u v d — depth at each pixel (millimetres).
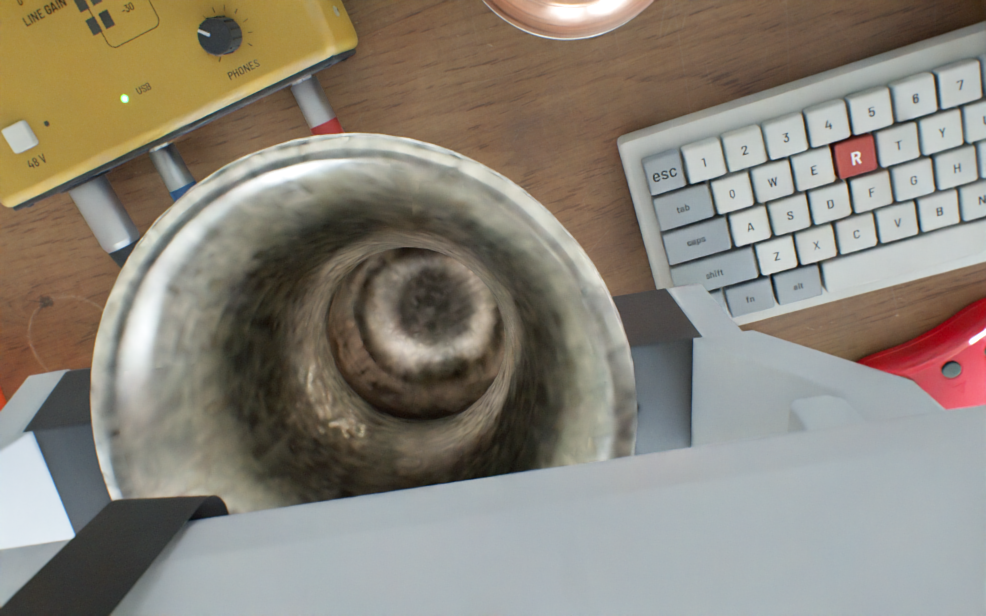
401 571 54
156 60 358
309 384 128
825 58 383
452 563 55
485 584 53
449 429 134
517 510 59
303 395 125
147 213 441
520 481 63
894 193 379
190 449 100
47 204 444
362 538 58
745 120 376
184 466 99
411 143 86
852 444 62
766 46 383
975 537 52
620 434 89
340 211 97
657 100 397
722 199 384
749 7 378
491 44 393
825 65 384
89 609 51
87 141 375
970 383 418
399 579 54
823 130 367
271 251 100
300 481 112
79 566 56
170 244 90
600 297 87
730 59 387
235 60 355
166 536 59
